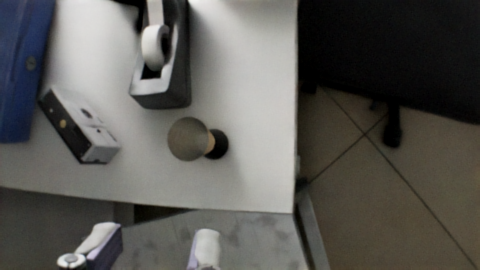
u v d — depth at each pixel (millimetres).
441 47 632
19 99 467
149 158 453
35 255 770
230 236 555
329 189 1105
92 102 481
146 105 422
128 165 458
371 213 1068
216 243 159
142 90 394
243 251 548
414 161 1055
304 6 713
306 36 699
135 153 458
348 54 671
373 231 1061
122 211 1167
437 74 631
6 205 693
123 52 478
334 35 680
